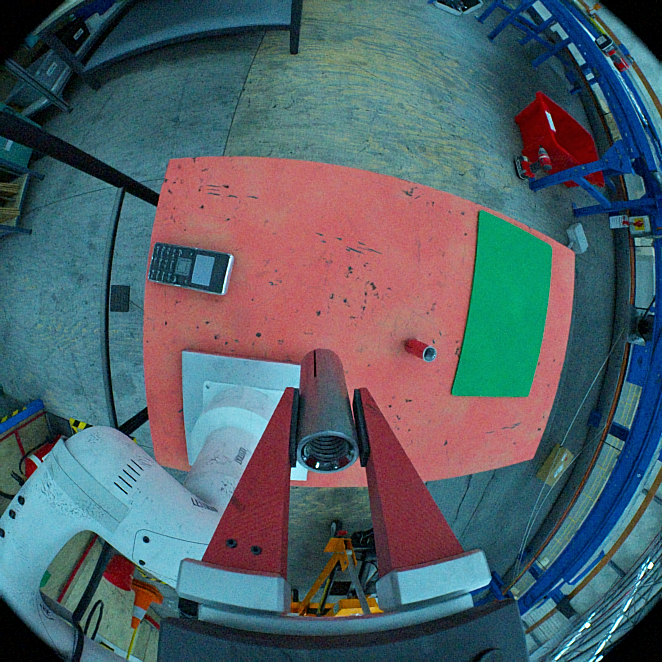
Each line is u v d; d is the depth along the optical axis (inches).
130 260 34.72
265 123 34.39
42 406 33.76
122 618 27.74
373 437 3.41
